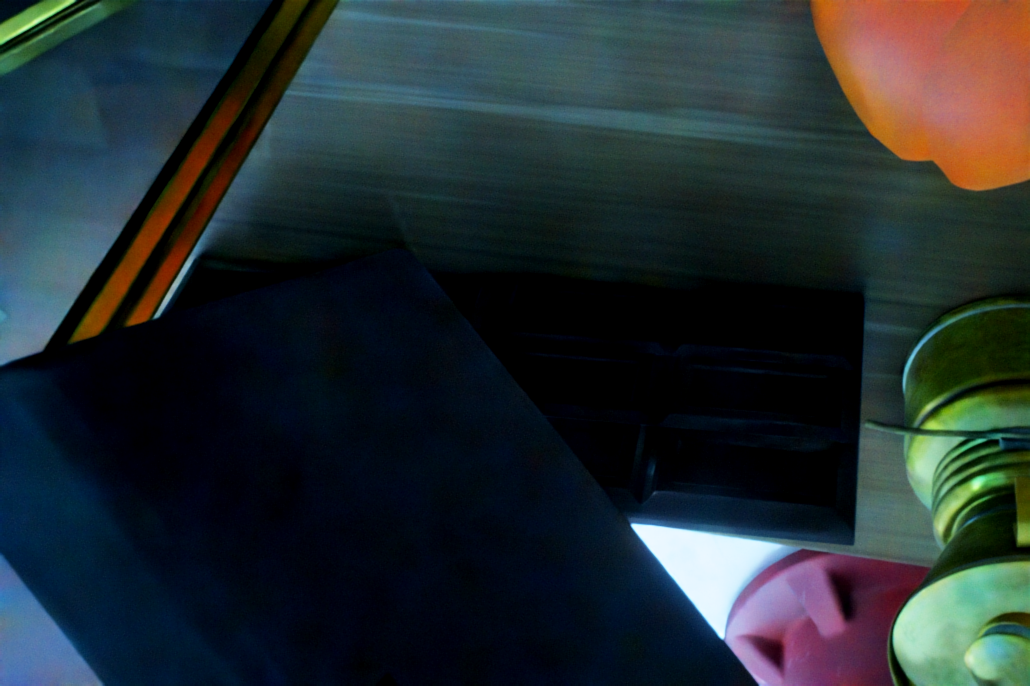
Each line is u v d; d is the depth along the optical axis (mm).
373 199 353
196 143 187
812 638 713
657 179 331
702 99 315
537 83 321
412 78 326
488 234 353
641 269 350
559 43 313
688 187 331
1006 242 324
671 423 315
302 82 333
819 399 316
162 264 175
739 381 322
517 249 354
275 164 351
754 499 295
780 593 718
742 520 294
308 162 349
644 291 347
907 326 346
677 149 325
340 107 336
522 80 321
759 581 721
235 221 367
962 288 335
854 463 303
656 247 345
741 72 308
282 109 340
